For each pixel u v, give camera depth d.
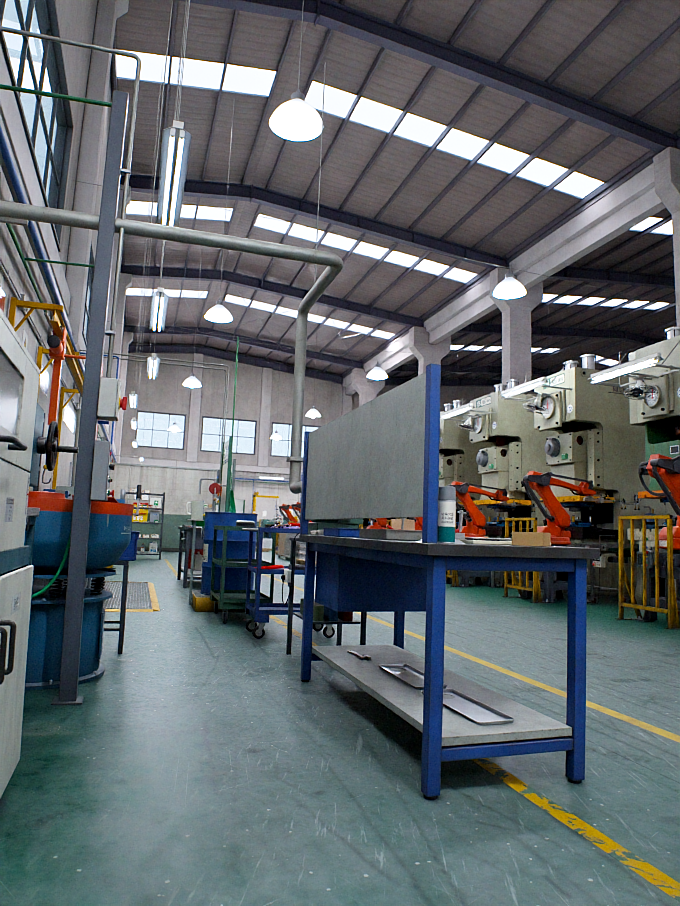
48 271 6.203
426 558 2.245
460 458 15.153
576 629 2.324
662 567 6.864
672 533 6.548
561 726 2.300
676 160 12.627
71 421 11.108
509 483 12.900
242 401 33.256
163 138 3.721
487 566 2.249
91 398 3.212
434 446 2.204
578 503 10.766
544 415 11.103
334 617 4.164
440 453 16.126
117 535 3.567
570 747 2.278
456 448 15.143
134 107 3.451
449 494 2.234
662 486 6.800
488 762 2.470
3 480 1.602
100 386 3.203
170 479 20.809
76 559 3.116
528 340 18.975
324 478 3.485
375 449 2.754
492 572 11.118
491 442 13.869
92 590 3.580
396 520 13.375
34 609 3.300
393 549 2.435
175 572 11.774
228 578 6.747
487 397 13.246
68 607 3.083
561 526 9.289
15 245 5.345
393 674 3.029
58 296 6.993
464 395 37.168
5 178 4.781
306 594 3.754
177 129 3.674
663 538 6.915
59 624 3.363
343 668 3.181
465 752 2.155
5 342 1.507
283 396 33.937
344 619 4.199
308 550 3.784
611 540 10.446
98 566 3.537
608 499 9.695
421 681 2.948
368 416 2.870
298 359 4.530
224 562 5.797
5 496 1.639
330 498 3.349
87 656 3.507
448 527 2.220
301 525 3.825
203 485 21.105
